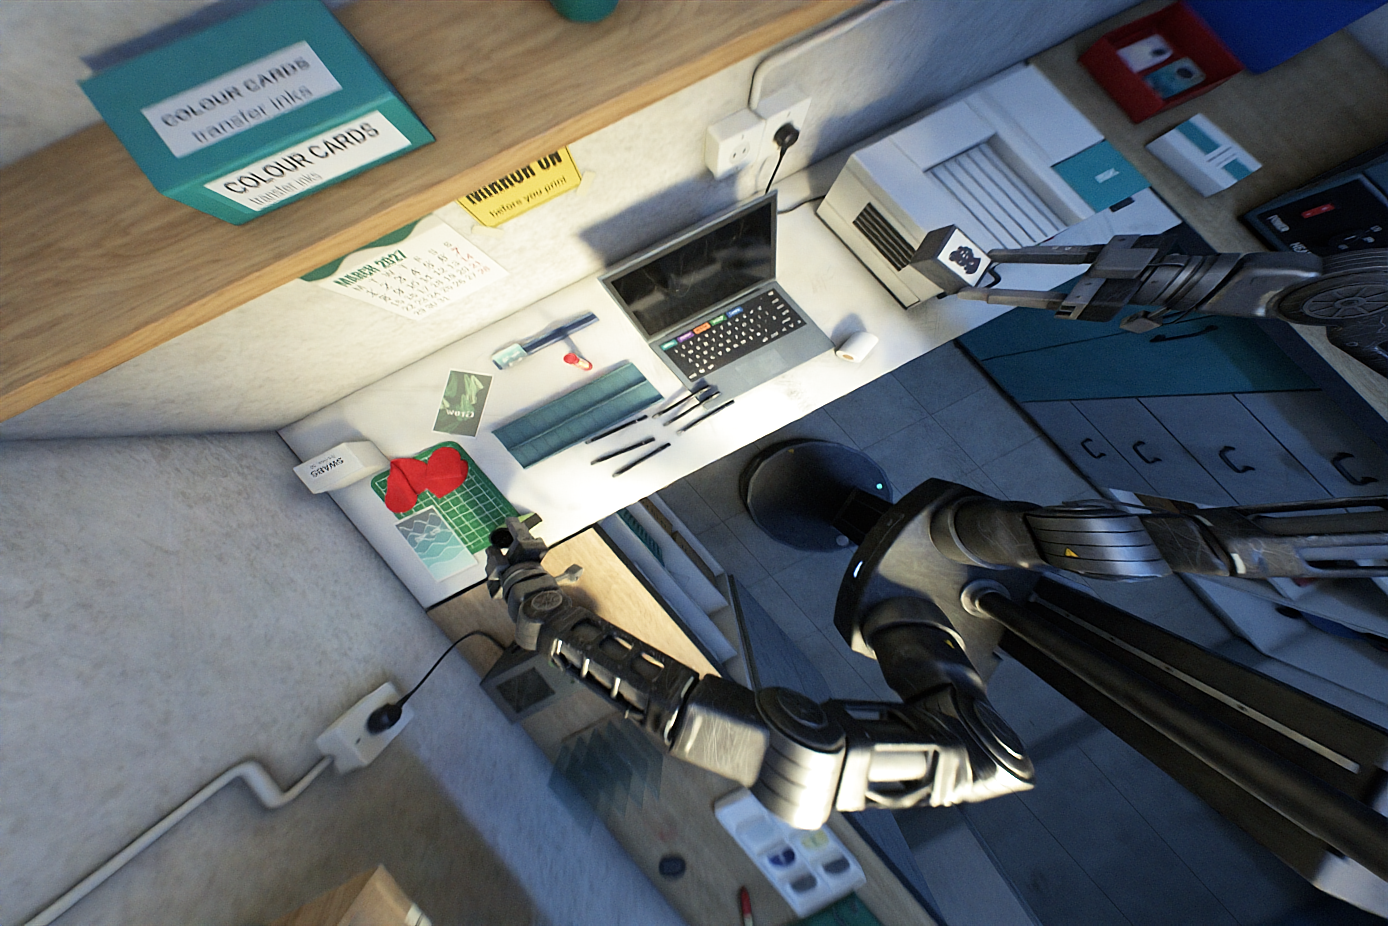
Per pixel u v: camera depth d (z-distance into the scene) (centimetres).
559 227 56.3
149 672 40.9
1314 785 29.0
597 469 72.4
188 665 43.5
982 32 60.9
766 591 158.8
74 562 42.2
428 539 71.5
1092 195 56.6
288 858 39.5
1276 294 30.5
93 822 32.8
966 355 163.5
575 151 44.5
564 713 70.1
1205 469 111.6
